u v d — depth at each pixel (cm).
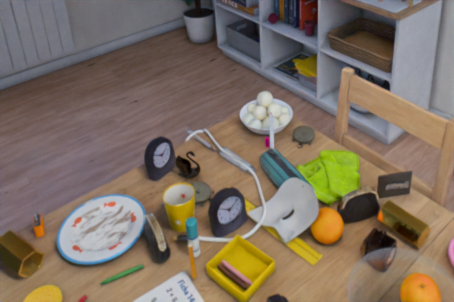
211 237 108.3
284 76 304.2
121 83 315.7
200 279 98.5
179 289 96.4
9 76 313.3
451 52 249.5
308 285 96.7
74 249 104.3
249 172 126.7
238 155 134.3
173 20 393.2
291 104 288.1
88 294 95.9
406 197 118.2
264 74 318.5
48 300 93.9
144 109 286.7
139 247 106.2
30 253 99.3
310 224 104.5
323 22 260.8
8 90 310.7
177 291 96.0
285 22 297.9
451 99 257.7
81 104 293.4
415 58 240.0
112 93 304.4
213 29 373.6
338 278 98.0
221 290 96.1
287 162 123.7
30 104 294.7
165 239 101.7
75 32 337.5
